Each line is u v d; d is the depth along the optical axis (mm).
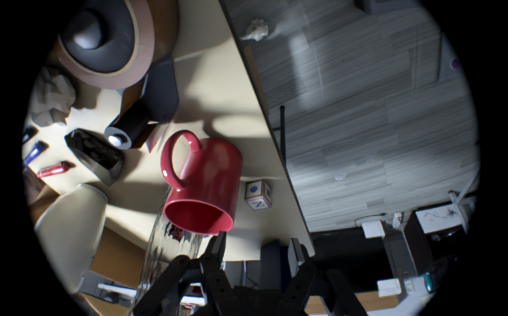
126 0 115
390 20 706
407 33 727
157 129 225
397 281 1375
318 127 1110
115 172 304
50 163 340
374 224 1758
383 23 719
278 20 760
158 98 225
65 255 268
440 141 1092
